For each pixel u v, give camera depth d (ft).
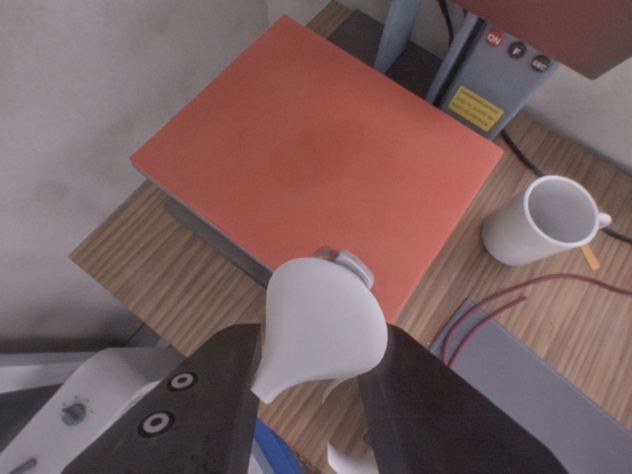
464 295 1.417
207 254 1.413
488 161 1.165
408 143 1.171
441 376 0.329
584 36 0.699
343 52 1.275
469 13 1.107
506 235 1.321
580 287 1.454
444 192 1.121
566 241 1.303
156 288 1.361
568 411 1.288
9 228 1.735
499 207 1.417
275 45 1.269
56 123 1.611
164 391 0.306
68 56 1.478
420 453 0.246
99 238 1.410
